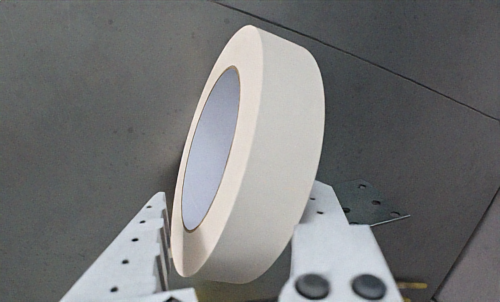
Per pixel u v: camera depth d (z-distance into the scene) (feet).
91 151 0.532
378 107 0.628
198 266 0.307
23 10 0.429
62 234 0.576
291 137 0.269
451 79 0.645
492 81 0.674
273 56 0.292
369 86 0.605
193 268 0.322
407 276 0.863
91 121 0.513
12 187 0.521
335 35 0.552
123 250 0.265
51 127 0.501
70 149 0.522
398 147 0.678
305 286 0.170
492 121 0.719
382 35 0.571
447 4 0.577
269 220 0.274
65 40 0.458
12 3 0.422
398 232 0.781
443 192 0.768
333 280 0.179
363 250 0.203
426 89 0.639
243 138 0.278
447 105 0.668
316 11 0.528
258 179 0.261
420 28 0.583
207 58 0.519
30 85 0.470
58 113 0.496
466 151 0.734
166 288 0.278
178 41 0.498
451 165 0.739
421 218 0.783
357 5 0.540
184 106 0.540
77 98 0.494
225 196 0.284
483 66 0.652
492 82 0.675
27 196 0.533
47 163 0.521
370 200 0.591
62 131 0.508
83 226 0.580
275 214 0.274
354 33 0.558
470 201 0.808
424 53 0.606
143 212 0.332
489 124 0.720
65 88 0.484
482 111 0.699
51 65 0.467
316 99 0.289
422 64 0.614
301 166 0.272
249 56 0.326
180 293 0.188
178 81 0.522
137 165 0.560
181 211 0.448
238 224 0.269
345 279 0.179
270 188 0.266
